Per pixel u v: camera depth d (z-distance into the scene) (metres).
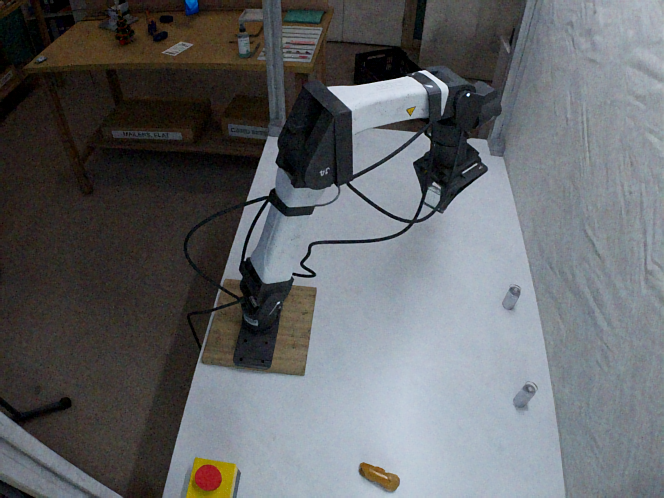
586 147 0.771
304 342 0.875
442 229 1.098
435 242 1.070
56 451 1.454
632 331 0.583
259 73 3.192
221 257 2.076
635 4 0.579
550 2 0.928
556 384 0.812
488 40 2.970
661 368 0.501
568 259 0.824
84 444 1.484
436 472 0.730
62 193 2.352
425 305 0.955
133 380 1.667
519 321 0.930
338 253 1.043
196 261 2.058
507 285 0.991
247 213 1.121
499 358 0.874
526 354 0.879
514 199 1.172
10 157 2.583
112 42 1.828
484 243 1.072
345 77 3.165
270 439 0.766
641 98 0.584
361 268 1.016
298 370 0.837
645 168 0.577
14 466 0.284
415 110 0.676
